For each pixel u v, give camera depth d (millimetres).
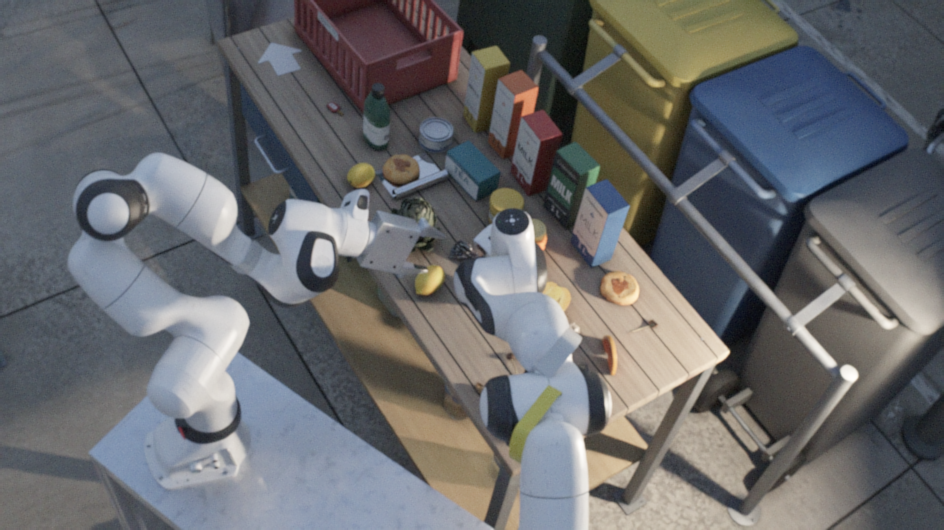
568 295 2323
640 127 3097
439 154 2604
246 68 2726
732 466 3085
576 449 1559
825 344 2727
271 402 2143
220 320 1798
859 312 2553
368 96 2495
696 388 2428
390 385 2828
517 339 1685
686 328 2348
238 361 2196
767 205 2715
